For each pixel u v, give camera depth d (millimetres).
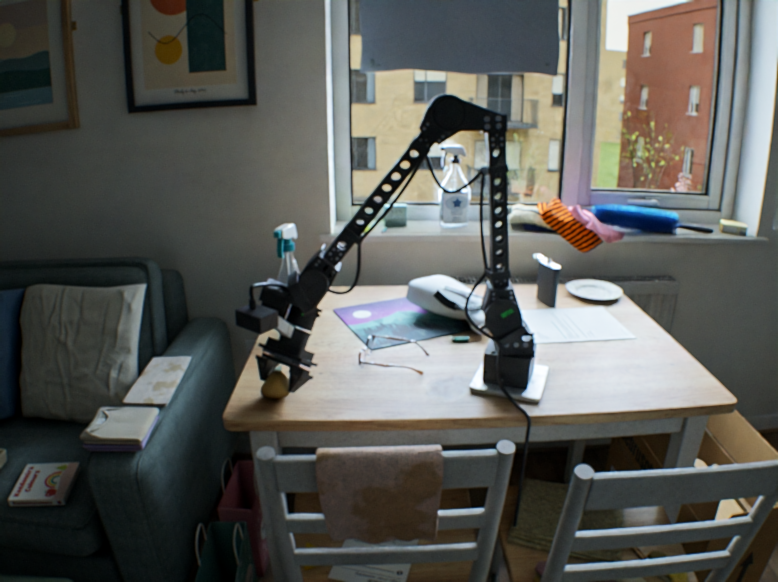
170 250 1820
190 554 1345
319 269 1041
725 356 2026
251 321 971
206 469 1540
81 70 1594
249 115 1673
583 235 1769
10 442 1395
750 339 2003
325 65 1626
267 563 1588
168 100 1633
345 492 748
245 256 1836
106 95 1628
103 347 1463
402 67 1794
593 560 1030
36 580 1023
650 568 802
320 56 1616
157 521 1178
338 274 1867
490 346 1137
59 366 1440
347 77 1798
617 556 1030
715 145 1914
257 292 1882
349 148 1885
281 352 1064
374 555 856
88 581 1239
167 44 1571
